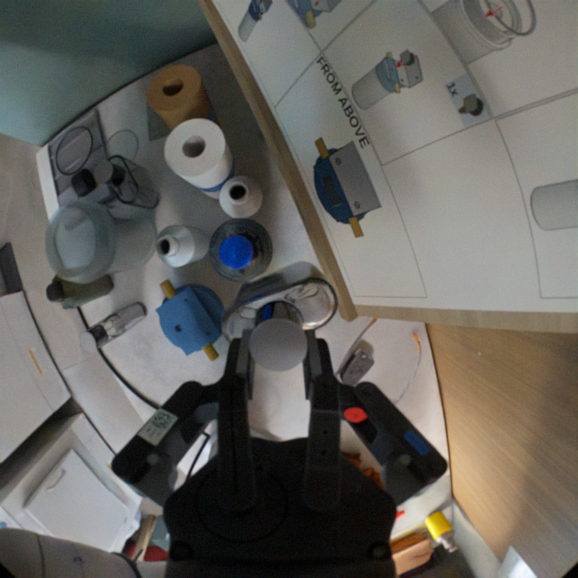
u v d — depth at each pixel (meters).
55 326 1.191
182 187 0.409
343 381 0.457
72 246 0.404
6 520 0.412
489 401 0.322
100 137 0.370
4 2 0.091
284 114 0.232
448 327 0.399
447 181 0.141
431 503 0.568
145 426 0.095
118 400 1.277
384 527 0.064
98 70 0.303
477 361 0.336
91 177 0.349
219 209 0.419
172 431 0.097
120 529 0.926
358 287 0.261
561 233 0.091
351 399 0.121
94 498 0.907
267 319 0.135
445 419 0.524
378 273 0.229
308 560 0.054
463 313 0.170
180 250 0.315
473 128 0.111
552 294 0.106
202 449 0.424
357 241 0.234
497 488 0.316
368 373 0.477
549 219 0.095
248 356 0.140
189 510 0.068
